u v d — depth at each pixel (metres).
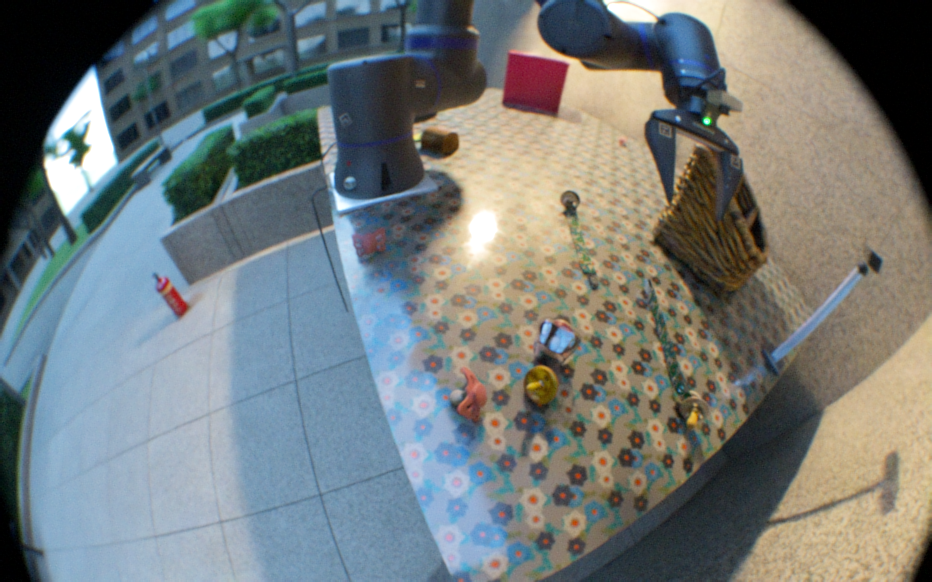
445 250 0.477
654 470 0.327
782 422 0.846
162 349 1.232
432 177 0.604
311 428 1.136
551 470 0.323
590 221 0.563
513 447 0.333
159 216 2.042
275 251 1.631
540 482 0.316
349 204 0.521
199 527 0.855
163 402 1.086
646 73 0.772
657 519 1.042
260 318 1.375
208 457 1.008
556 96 0.988
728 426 0.361
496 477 0.316
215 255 1.439
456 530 0.286
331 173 0.595
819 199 0.421
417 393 0.355
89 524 0.597
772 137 0.471
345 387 1.234
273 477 1.020
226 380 1.192
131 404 1.039
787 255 0.655
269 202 1.388
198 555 0.789
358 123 0.401
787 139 0.416
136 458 0.910
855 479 0.231
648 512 1.058
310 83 3.126
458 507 0.298
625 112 1.022
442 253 0.473
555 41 0.201
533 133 0.836
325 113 0.969
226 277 1.515
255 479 1.003
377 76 0.329
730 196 0.281
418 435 0.332
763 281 0.583
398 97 0.385
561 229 0.535
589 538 0.287
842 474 0.289
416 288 0.432
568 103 1.299
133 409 1.028
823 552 0.193
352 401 1.208
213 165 1.245
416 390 0.357
